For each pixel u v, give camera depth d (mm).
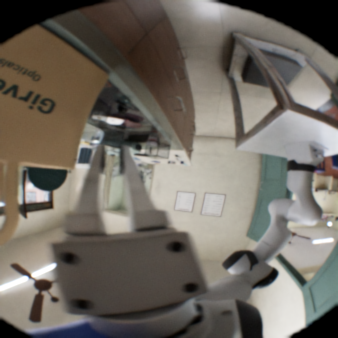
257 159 1981
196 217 2276
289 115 197
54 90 78
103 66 113
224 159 2157
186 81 617
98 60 97
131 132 748
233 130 1770
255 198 1985
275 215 390
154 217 65
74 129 124
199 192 2274
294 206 329
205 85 841
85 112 128
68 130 117
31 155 86
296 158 335
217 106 1182
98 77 118
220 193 2171
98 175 79
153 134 400
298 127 230
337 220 2353
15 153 70
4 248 1105
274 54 191
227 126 1672
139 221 62
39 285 561
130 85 173
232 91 567
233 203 2100
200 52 431
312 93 403
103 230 55
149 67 185
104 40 56
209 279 1506
